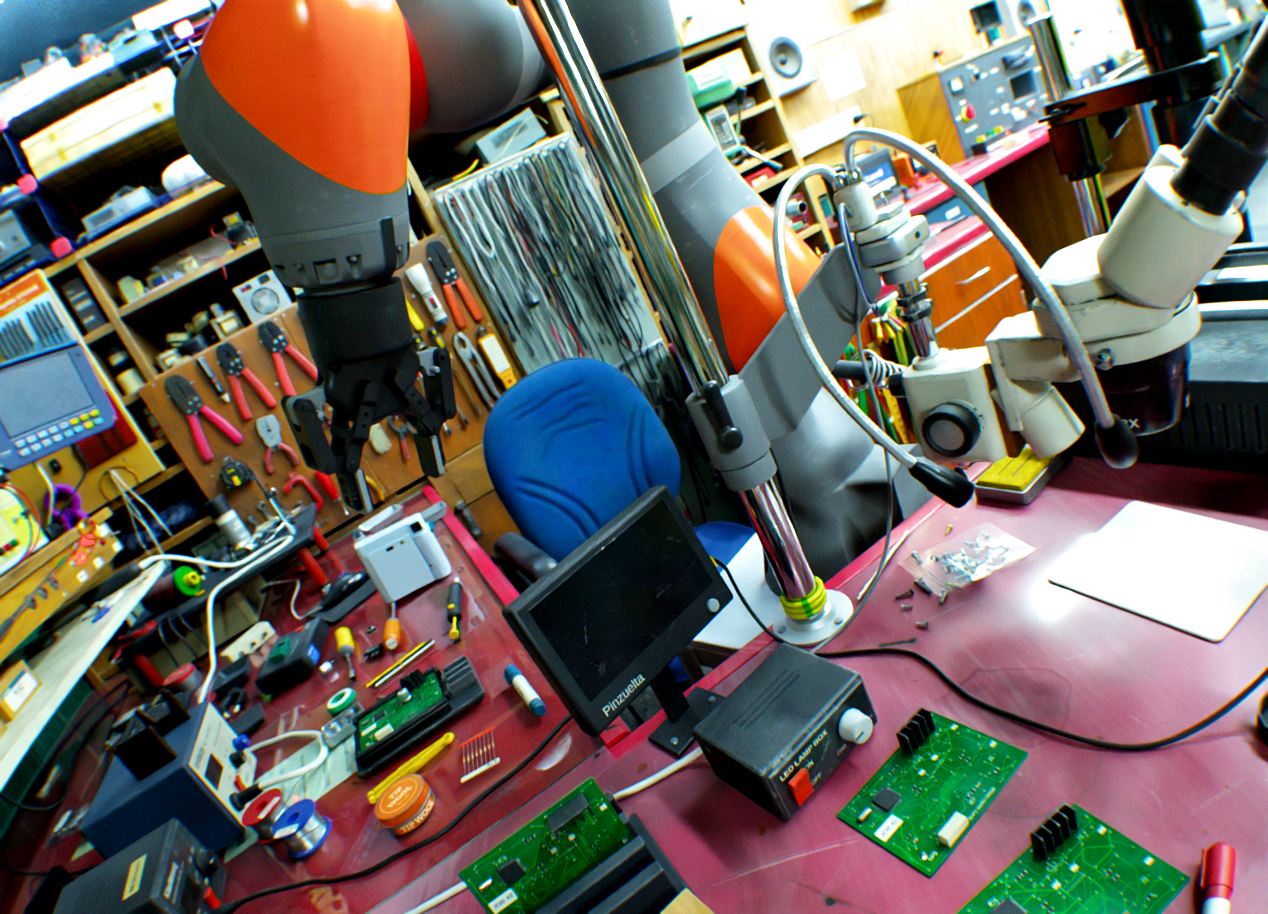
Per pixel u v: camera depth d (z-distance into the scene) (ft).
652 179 2.350
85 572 3.717
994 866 1.206
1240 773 1.093
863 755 1.592
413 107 1.708
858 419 1.467
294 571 5.473
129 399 5.365
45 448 3.795
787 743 1.502
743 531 5.207
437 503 5.316
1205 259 1.111
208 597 4.537
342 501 6.110
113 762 2.608
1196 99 1.765
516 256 6.325
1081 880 1.094
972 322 5.897
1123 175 9.372
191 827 2.326
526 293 6.321
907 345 5.531
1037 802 1.275
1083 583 1.713
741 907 1.379
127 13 5.604
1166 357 1.324
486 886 1.423
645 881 1.372
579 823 1.504
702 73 4.838
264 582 5.621
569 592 1.709
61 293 5.185
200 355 5.485
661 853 1.553
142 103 5.121
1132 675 1.412
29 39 4.951
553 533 5.169
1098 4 11.178
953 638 1.787
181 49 5.699
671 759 1.872
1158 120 1.887
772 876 1.414
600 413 5.426
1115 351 1.335
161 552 5.614
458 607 3.355
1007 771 1.365
